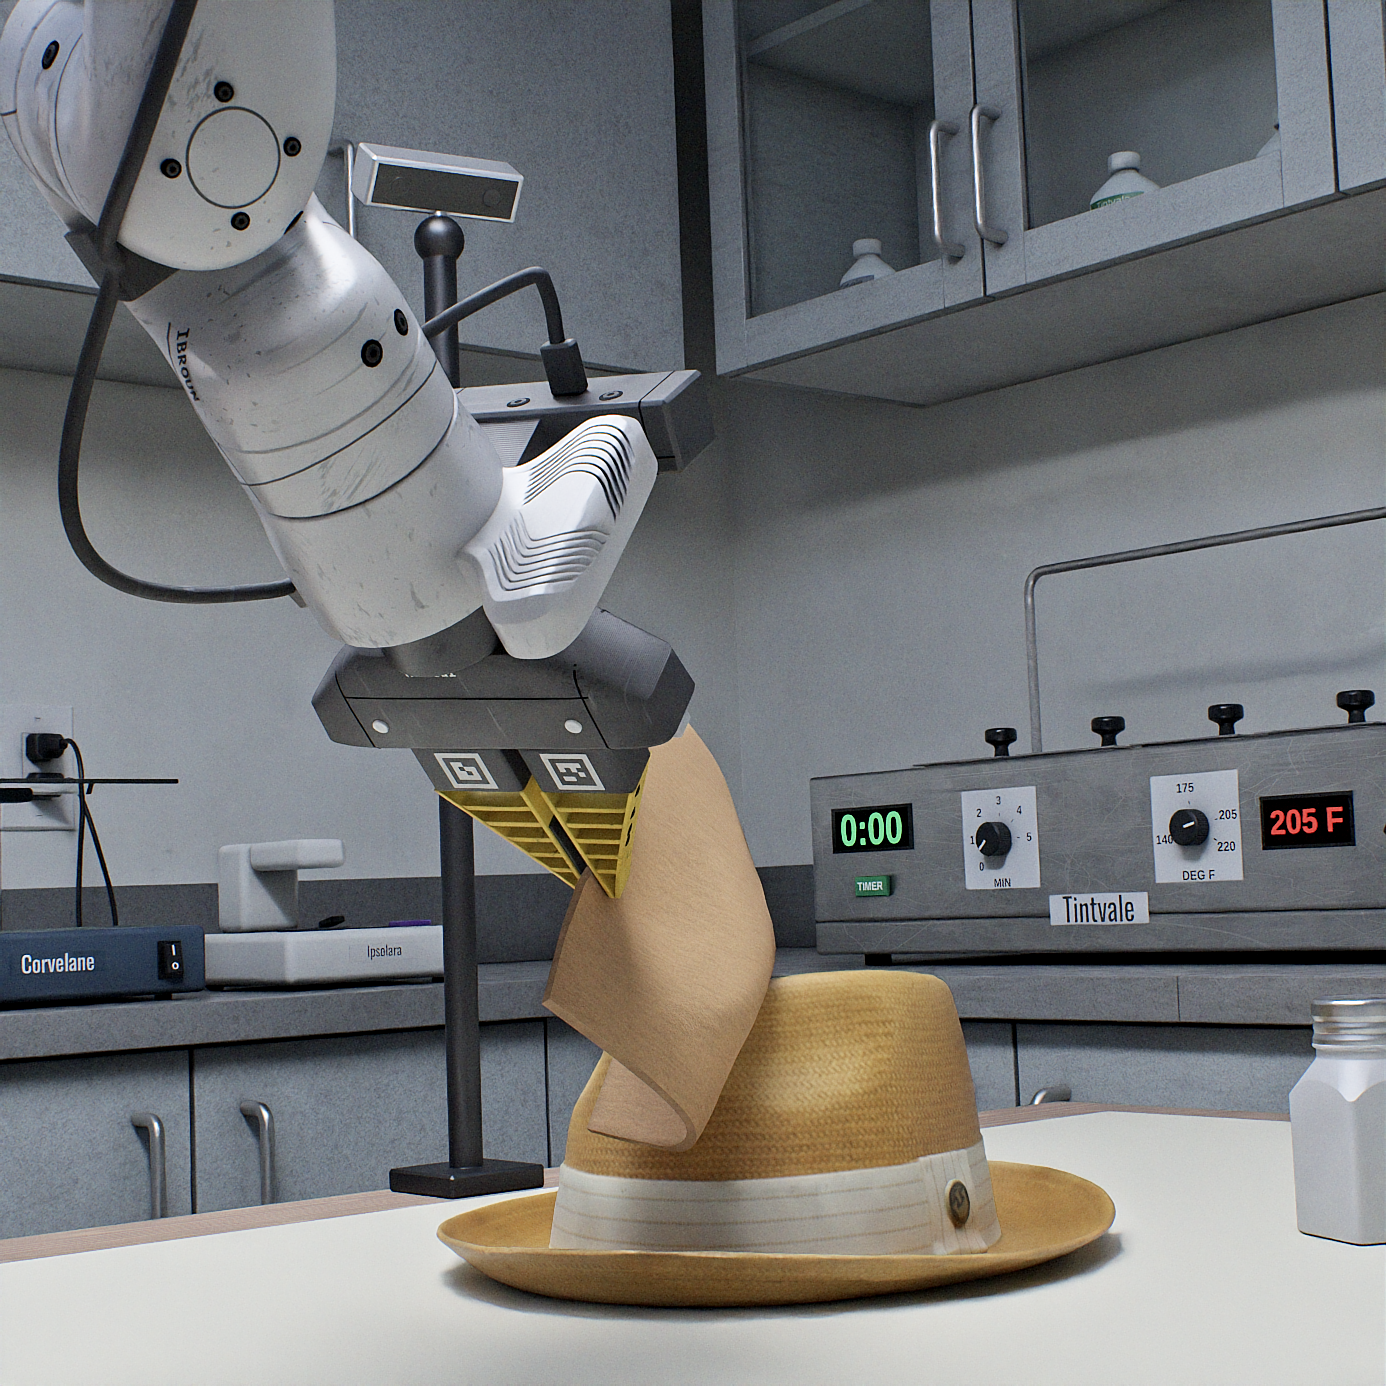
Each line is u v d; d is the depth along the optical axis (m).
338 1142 1.900
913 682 2.709
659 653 0.747
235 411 0.660
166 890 2.390
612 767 0.773
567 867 0.833
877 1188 0.873
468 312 0.774
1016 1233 0.968
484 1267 0.879
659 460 0.768
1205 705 2.392
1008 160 2.190
